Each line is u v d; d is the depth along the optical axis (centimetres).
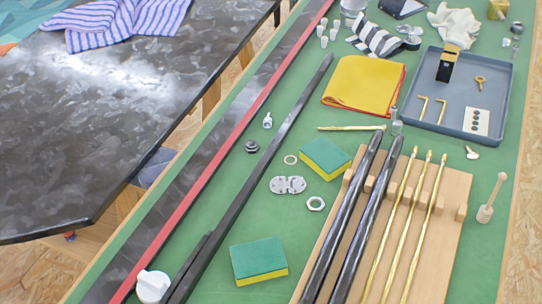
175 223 77.8
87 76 110.6
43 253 169.5
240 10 127.9
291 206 81.6
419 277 70.4
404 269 71.4
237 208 79.4
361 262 72.4
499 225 77.3
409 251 73.4
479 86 100.7
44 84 109.3
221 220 77.7
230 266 74.2
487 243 75.2
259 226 79.1
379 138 87.3
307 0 128.3
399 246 73.2
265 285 71.8
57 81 109.9
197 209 82.0
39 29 125.9
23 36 123.8
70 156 93.2
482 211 76.2
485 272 71.8
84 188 87.5
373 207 76.5
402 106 94.6
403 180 82.0
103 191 86.8
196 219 80.6
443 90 100.3
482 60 105.4
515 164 86.0
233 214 78.5
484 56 104.7
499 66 104.5
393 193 78.5
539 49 240.4
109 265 72.8
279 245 73.7
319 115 97.1
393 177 83.5
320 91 102.2
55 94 106.6
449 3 124.6
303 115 97.3
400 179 83.2
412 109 96.7
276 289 71.3
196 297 71.0
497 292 69.8
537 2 124.7
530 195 178.0
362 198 80.7
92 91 106.8
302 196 83.0
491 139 87.6
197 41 118.6
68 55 116.8
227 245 76.9
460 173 83.6
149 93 105.4
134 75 110.1
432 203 78.5
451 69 99.0
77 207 84.6
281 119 96.7
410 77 104.2
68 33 122.7
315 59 110.1
